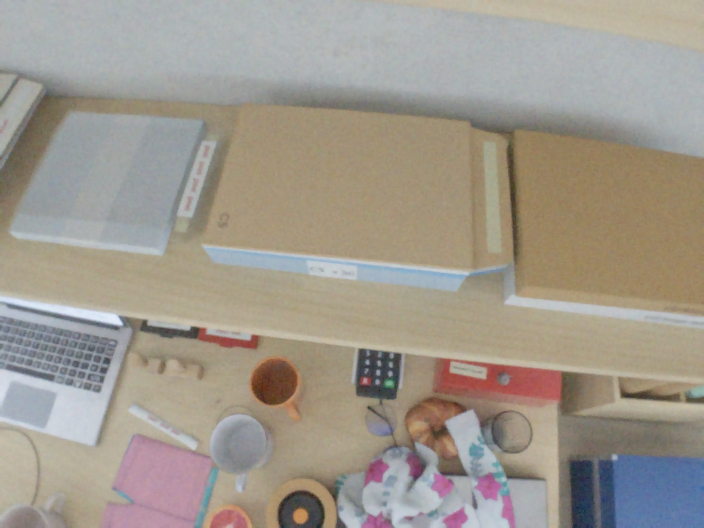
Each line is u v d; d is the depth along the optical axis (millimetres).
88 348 770
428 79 418
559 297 352
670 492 635
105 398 735
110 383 746
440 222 367
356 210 371
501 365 694
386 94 443
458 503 631
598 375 722
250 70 433
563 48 363
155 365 752
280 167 389
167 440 721
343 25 374
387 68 412
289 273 395
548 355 366
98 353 767
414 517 649
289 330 373
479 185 389
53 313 788
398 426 737
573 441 819
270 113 416
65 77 462
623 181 385
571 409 802
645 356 366
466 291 390
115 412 738
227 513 640
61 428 711
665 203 376
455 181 385
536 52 372
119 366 760
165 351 785
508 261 357
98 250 403
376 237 360
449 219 368
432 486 640
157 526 658
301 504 643
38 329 783
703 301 336
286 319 377
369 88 439
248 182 382
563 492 780
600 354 367
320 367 778
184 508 671
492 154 404
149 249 391
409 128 409
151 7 372
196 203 404
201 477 692
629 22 87
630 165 393
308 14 367
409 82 425
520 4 88
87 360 761
